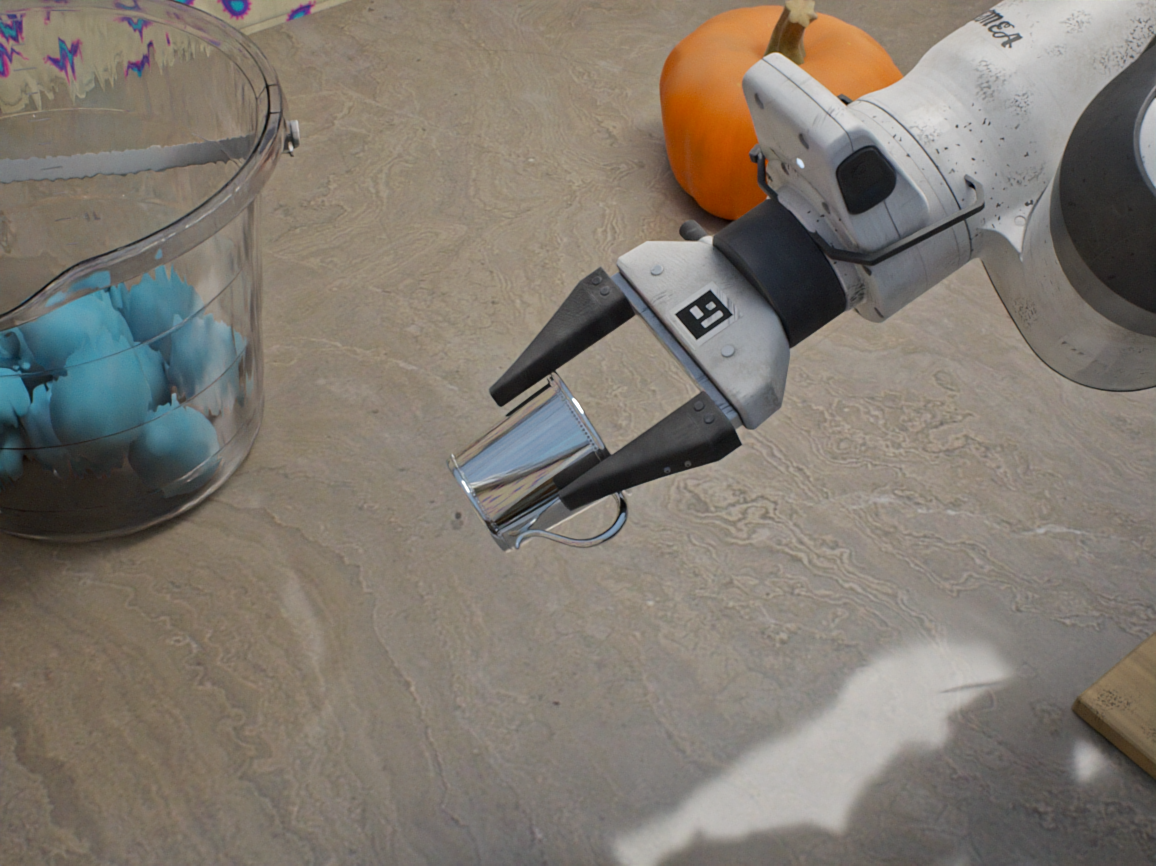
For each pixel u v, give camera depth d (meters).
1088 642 0.863
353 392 1.001
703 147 1.090
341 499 0.928
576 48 1.354
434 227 1.143
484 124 1.254
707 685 0.832
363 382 1.009
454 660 0.839
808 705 0.824
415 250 1.121
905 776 0.792
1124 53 0.561
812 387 1.021
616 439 0.976
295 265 1.102
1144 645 0.845
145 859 0.741
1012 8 0.578
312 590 0.873
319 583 0.877
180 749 0.789
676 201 1.180
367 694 0.820
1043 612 0.879
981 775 0.794
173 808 0.763
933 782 0.790
